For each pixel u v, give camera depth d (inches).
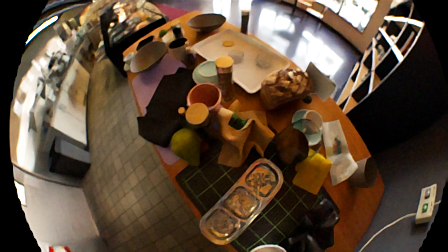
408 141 7.94
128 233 36.34
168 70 18.47
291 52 69.84
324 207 10.51
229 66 11.02
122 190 43.74
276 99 12.83
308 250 8.14
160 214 41.36
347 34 79.66
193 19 21.33
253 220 10.66
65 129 30.30
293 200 11.97
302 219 11.09
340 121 15.03
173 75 17.60
